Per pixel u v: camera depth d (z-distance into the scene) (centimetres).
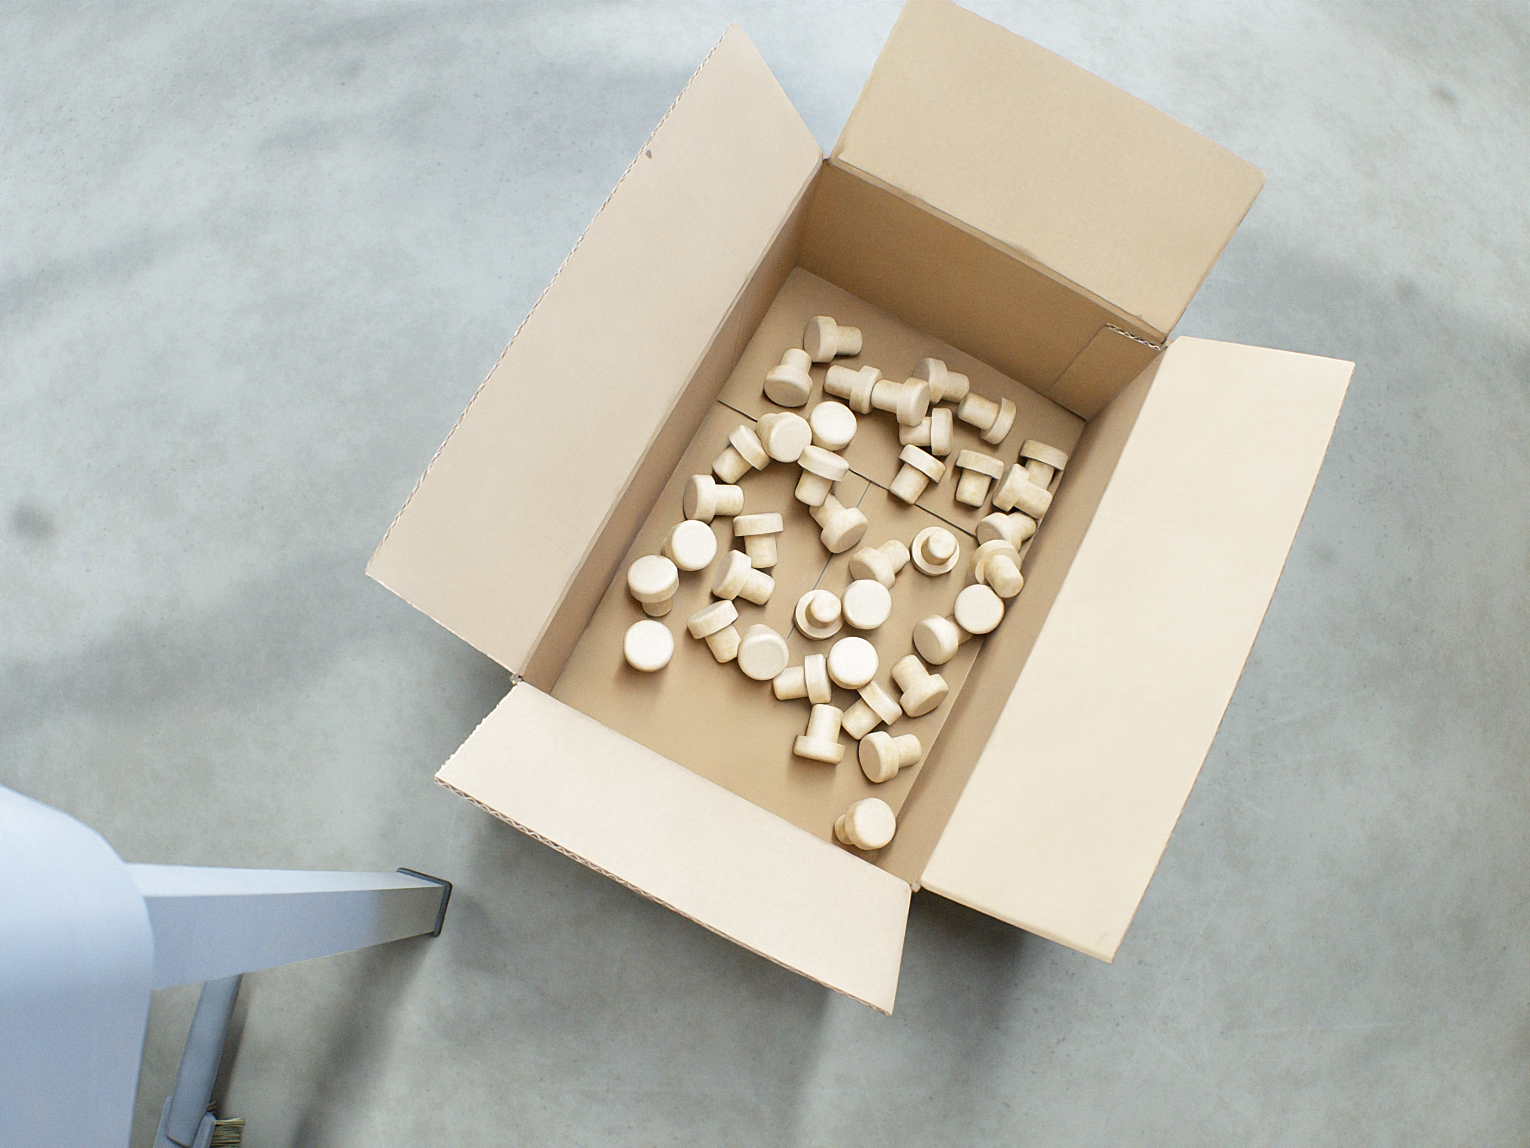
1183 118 98.8
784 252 83.0
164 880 37.1
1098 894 62.8
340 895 54.7
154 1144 70.6
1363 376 96.0
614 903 82.8
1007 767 69.2
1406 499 94.4
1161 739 64.9
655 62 94.6
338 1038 79.0
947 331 90.1
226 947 40.3
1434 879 88.9
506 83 93.0
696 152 67.6
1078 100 70.7
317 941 52.2
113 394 85.4
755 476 88.8
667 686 85.2
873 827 81.2
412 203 90.4
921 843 73.4
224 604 83.6
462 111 92.2
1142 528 71.5
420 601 62.0
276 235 88.9
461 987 80.7
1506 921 88.9
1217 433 71.6
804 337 89.9
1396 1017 86.5
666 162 66.0
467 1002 80.5
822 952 59.7
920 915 84.7
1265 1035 85.3
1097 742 66.9
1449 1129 85.2
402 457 86.8
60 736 80.5
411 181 90.7
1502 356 98.4
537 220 91.1
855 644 83.7
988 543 85.4
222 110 90.4
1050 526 85.9
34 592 82.1
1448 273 99.3
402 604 85.0
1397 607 92.6
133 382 85.7
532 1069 80.1
